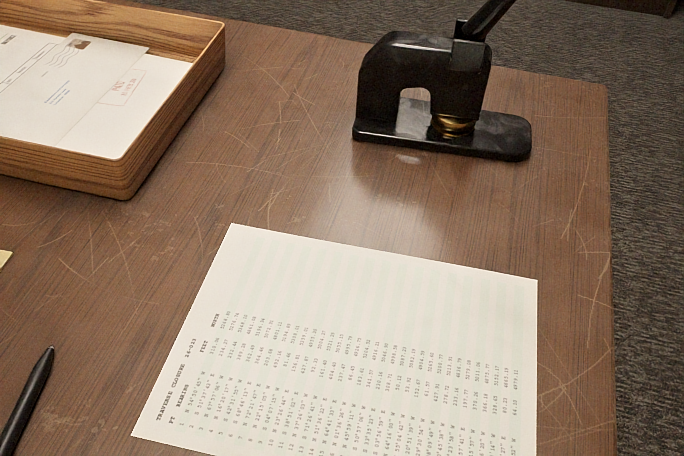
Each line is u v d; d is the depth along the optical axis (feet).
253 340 1.691
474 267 1.899
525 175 2.196
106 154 2.134
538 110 2.462
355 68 2.614
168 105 2.130
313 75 2.567
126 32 2.600
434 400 1.589
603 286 1.868
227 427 1.521
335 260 1.895
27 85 2.380
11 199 2.019
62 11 2.610
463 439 1.521
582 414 1.582
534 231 2.012
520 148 2.233
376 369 1.644
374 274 1.863
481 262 1.914
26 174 2.048
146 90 2.393
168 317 1.733
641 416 4.329
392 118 2.286
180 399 1.566
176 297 1.780
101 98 2.347
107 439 1.490
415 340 1.710
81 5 2.569
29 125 2.218
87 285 1.797
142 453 1.471
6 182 2.071
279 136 2.290
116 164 1.906
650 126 6.606
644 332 4.809
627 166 6.146
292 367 1.639
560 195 2.133
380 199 2.085
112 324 1.710
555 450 1.515
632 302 5.002
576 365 1.679
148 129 2.026
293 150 2.239
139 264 1.857
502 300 1.814
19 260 1.849
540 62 7.377
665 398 4.430
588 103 2.507
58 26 2.662
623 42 7.766
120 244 1.907
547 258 1.936
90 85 2.396
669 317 4.915
